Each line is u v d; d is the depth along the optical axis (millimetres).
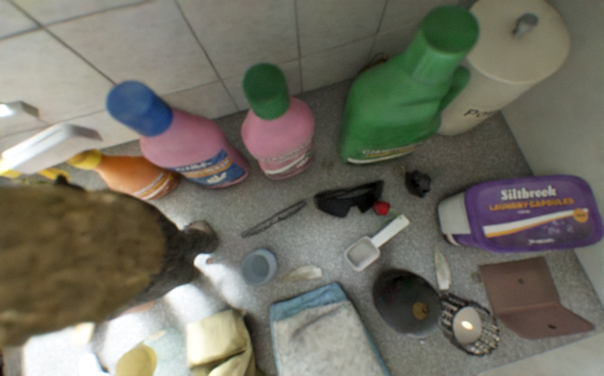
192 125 320
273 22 370
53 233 181
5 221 172
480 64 358
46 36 305
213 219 500
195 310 467
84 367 433
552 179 382
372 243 455
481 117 448
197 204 507
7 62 320
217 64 412
